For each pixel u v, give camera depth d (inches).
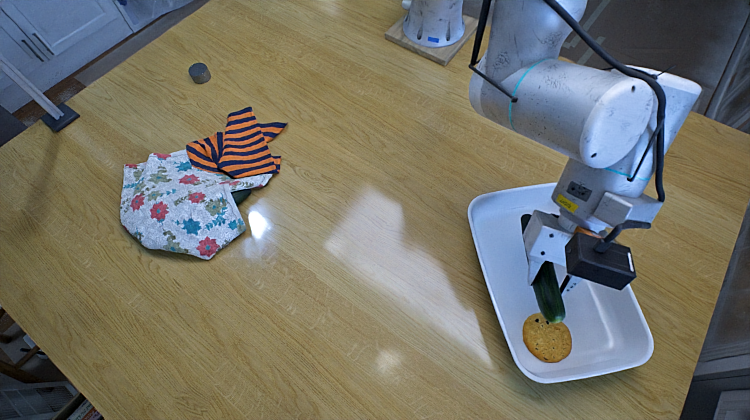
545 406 24.51
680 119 18.08
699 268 28.55
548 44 18.69
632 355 24.28
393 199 31.75
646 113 16.92
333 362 25.95
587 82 16.59
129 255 29.86
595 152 16.66
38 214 31.70
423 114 35.94
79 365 26.18
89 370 26.01
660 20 94.25
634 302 24.99
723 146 33.62
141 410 24.83
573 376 22.98
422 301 27.77
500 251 29.12
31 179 33.32
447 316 27.24
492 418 24.25
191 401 25.01
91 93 37.94
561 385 25.06
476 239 27.22
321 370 25.73
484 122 35.36
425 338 26.57
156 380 25.64
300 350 26.35
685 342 26.16
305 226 30.74
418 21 38.05
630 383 25.04
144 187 30.36
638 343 24.49
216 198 29.22
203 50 40.56
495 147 34.02
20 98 83.98
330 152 34.10
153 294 28.38
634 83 15.80
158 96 37.61
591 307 27.05
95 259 29.75
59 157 34.37
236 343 26.65
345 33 41.42
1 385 53.41
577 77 17.06
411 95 37.08
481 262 26.38
